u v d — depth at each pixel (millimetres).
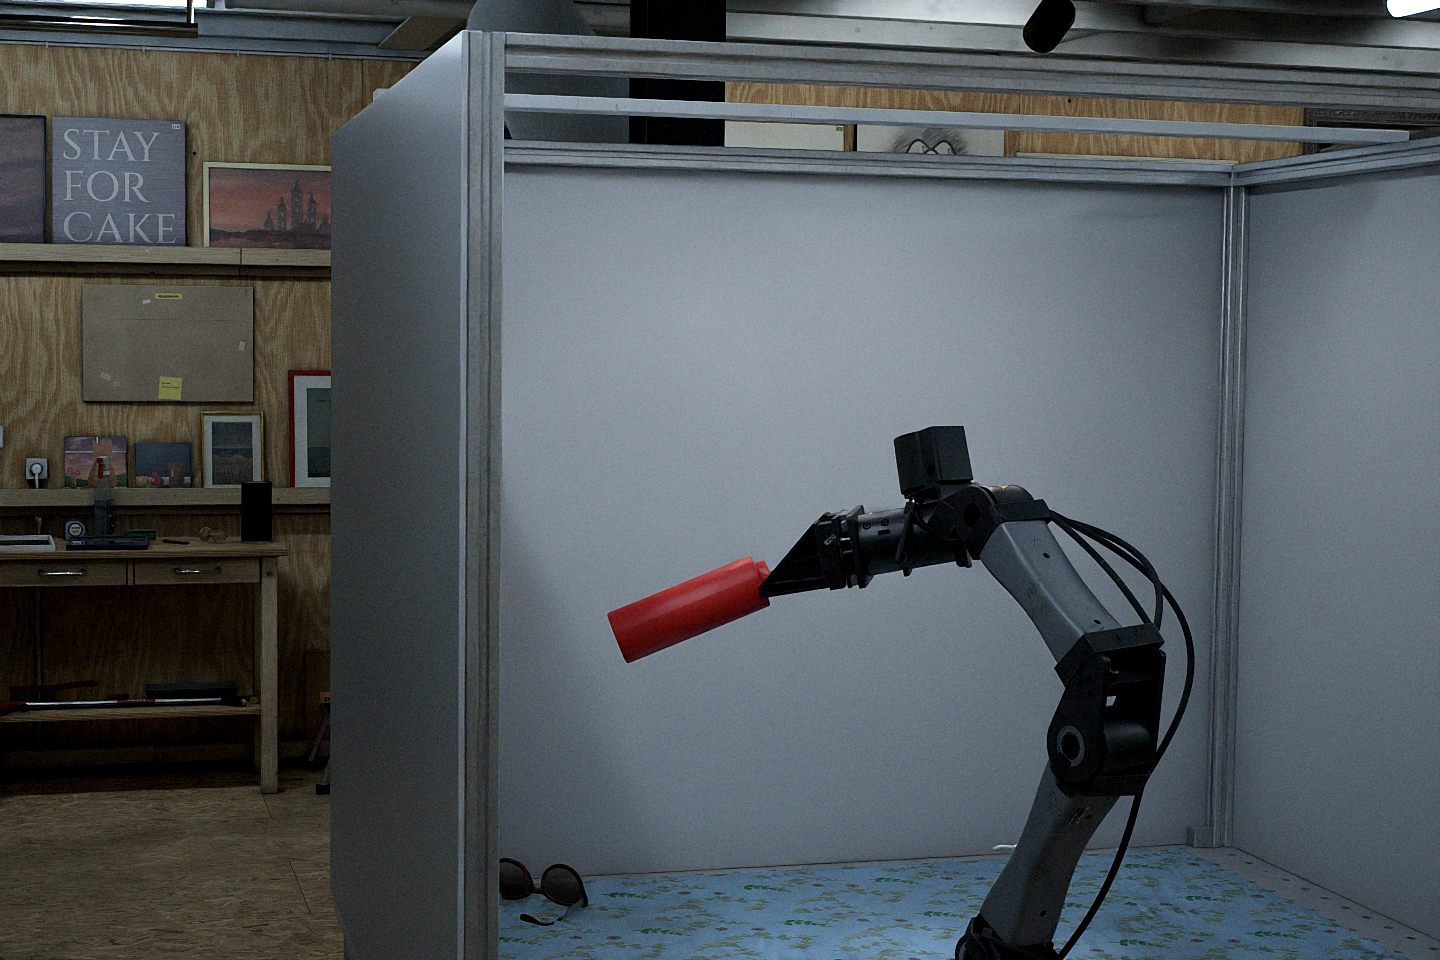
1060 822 2084
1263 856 3182
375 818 2469
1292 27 7330
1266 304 3166
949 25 7630
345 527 2748
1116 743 2038
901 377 3118
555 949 2679
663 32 4155
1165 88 2035
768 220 3052
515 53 1884
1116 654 2065
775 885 3004
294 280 7748
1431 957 2691
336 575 2853
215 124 7641
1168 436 3231
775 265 3059
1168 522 3240
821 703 3118
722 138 4199
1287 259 3110
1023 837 2125
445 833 1974
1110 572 2119
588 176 2983
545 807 3023
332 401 2890
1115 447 3211
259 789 7400
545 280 2977
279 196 7693
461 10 6591
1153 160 8583
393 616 2310
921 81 1973
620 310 3006
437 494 2009
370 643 2504
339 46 7732
